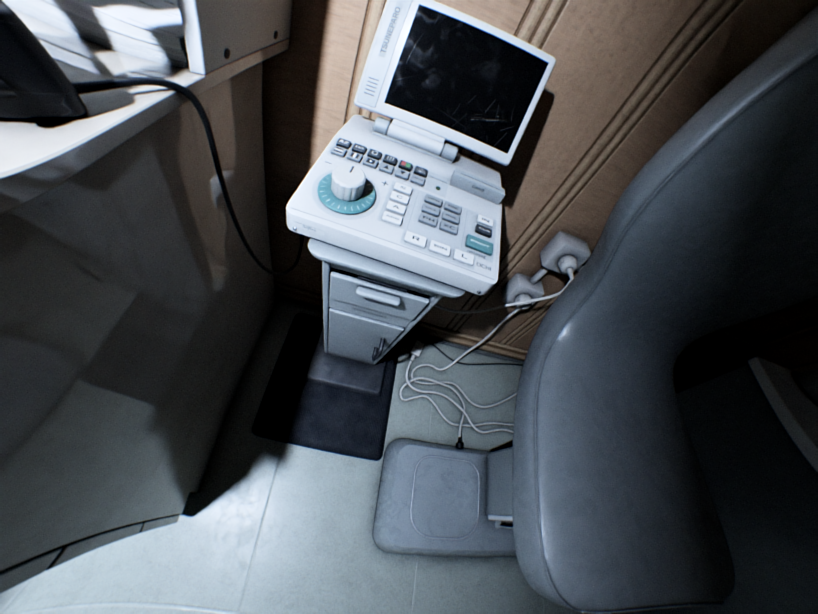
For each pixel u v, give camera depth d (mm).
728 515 526
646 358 538
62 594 433
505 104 357
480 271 326
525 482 397
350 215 306
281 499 648
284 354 844
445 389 962
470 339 1055
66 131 156
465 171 399
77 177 182
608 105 418
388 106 361
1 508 190
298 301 963
